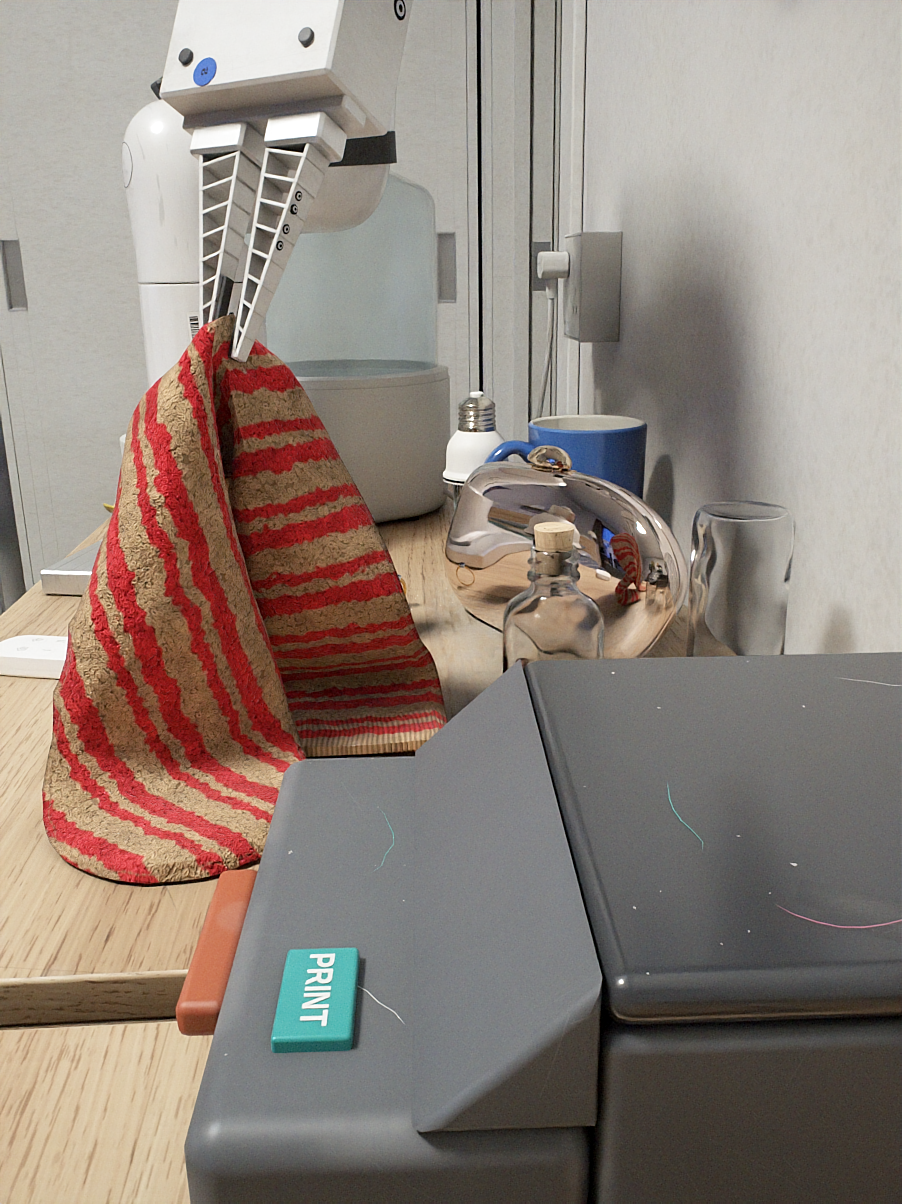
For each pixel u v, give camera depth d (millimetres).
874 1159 142
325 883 197
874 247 408
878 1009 135
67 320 1908
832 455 453
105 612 379
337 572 425
